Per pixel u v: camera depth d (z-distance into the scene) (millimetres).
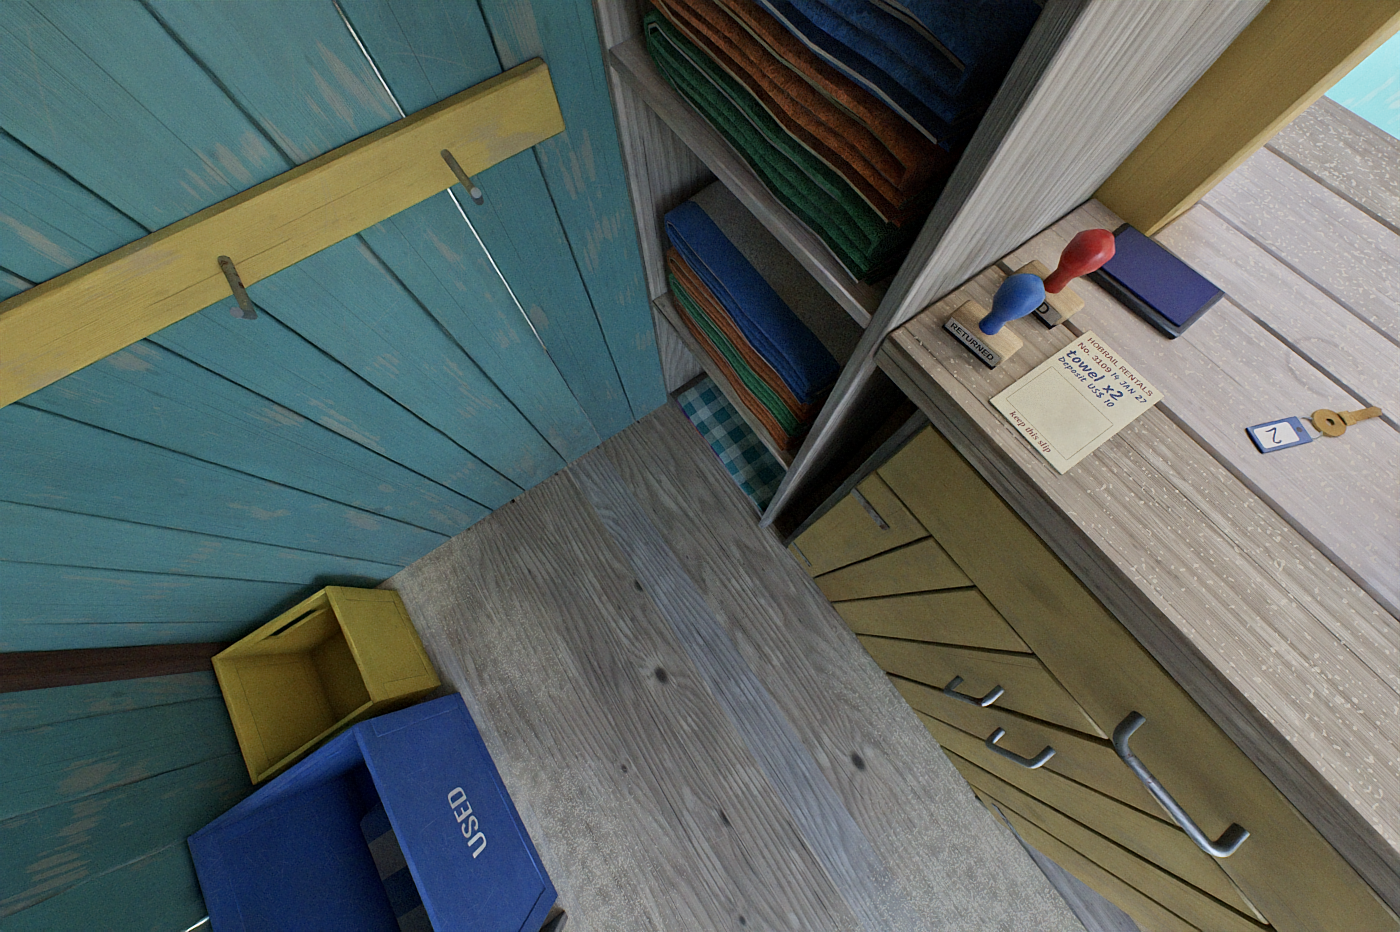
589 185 644
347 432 743
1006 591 455
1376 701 294
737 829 1046
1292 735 288
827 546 865
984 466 374
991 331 355
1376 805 276
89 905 649
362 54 410
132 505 623
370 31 401
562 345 884
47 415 486
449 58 446
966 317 364
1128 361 372
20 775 664
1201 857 436
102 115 352
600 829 1051
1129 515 333
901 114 281
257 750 917
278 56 381
